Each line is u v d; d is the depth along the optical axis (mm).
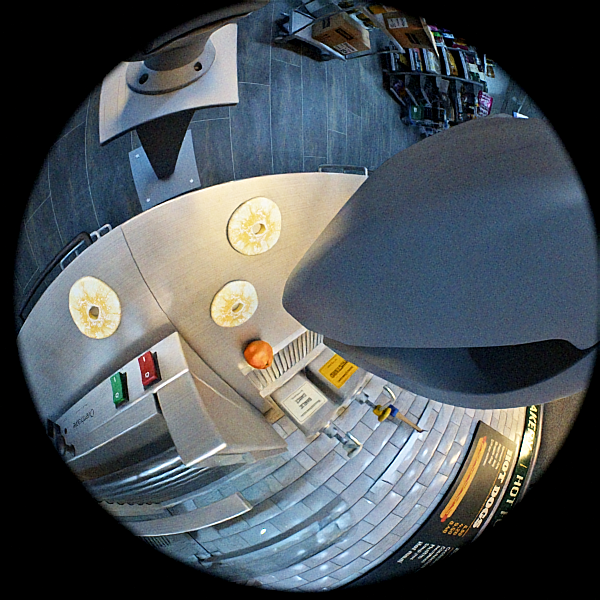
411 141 2127
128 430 61
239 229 184
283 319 347
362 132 1308
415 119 1413
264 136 807
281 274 284
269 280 271
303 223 262
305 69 525
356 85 830
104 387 81
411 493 228
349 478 336
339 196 287
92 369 79
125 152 285
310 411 380
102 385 81
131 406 81
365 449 422
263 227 209
